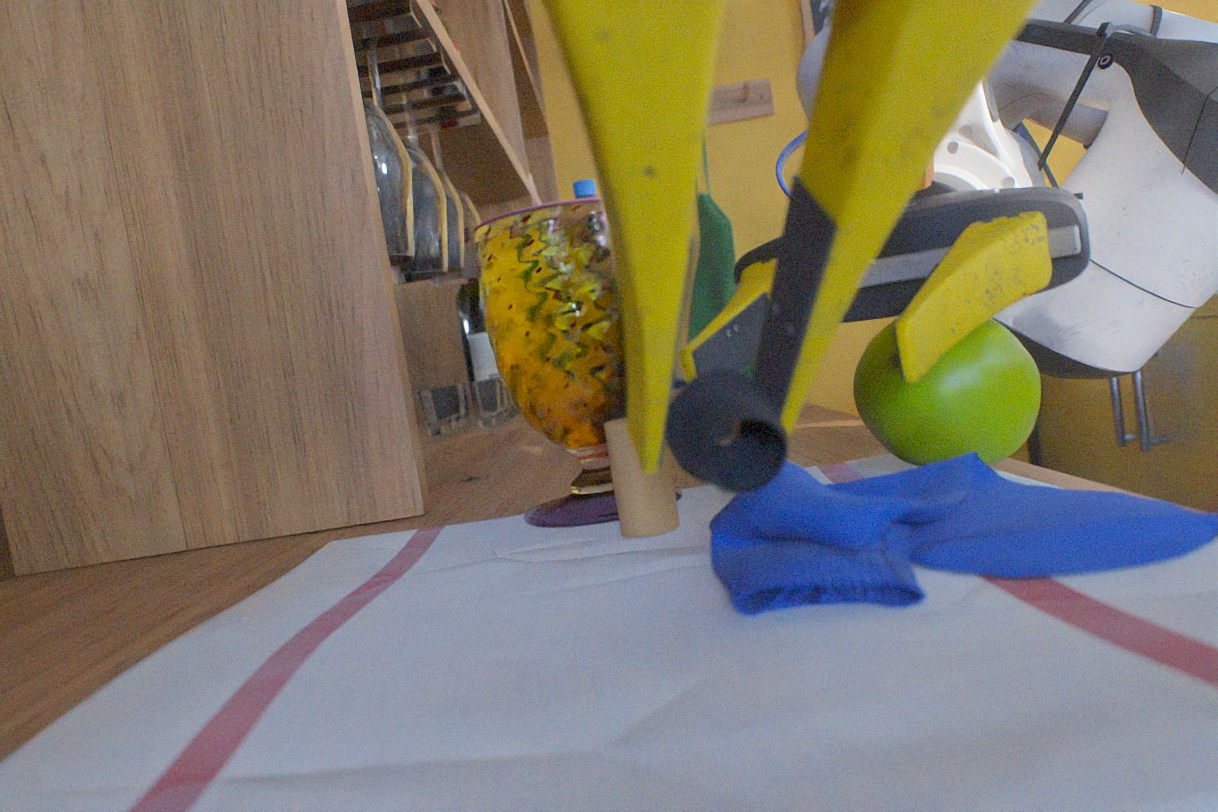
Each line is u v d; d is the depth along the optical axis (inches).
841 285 6.82
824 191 6.52
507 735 6.40
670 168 5.62
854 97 5.89
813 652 7.04
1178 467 73.71
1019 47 20.04
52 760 7.27
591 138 5.74
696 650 7.56
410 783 5.84
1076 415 89.52
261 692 8.26
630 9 4.76
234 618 11.33
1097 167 16.86
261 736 7.14
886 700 5.98
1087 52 18.23
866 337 100.32
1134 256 16.39
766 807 4.86
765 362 8.08
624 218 5.86
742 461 8.11
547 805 5.29
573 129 99.75
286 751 6.75
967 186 15.12
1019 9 5.33
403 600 10.95
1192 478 72.05
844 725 5.70
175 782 6.48
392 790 5.79
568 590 10.21
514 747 6.18
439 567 12.59
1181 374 71.37
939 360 11.96
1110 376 18.14
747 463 8.11
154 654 10.16
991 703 5.69
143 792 6.40
